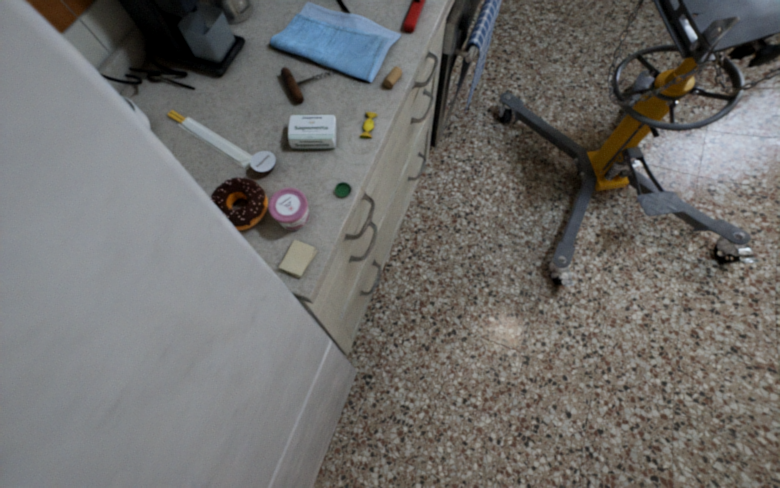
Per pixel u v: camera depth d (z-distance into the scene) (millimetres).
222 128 848
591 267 1651
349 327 1316
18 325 209
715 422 1434
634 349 1524
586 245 1688
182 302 322
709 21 1110
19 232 193
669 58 2055
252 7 978
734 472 1386
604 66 2057
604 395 1465
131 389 299
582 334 1549
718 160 1825
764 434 1427
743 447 1411
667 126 1285
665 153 1849
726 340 1533
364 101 866
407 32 940
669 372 1492
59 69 187
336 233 747
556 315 1579
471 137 1917
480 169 1847
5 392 219
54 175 197
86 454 284
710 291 1602
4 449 234
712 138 1869
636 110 1435
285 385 664
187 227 297
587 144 1881
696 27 1058
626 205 1755
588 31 2151
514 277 1643
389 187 1196
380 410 1464
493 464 1390
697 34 1055
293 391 724
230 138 838
